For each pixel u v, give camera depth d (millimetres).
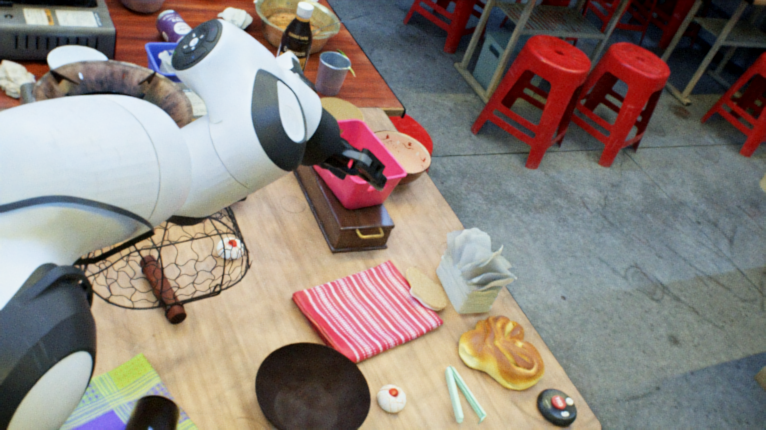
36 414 427
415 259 1524
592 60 3839
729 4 5425
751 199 3794
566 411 1316
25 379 415
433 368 1324
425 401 1265
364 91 1993
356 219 1460
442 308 1424
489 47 3733
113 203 505
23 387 414
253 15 2122
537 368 1335
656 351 2719
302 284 1381
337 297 1365
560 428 1308
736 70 5030
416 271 1459
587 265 2980
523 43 3901
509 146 3482
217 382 1173
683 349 2771
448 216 1663
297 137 791
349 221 1449
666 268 3125
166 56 1699
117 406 1080
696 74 4333
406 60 3811
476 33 3740
